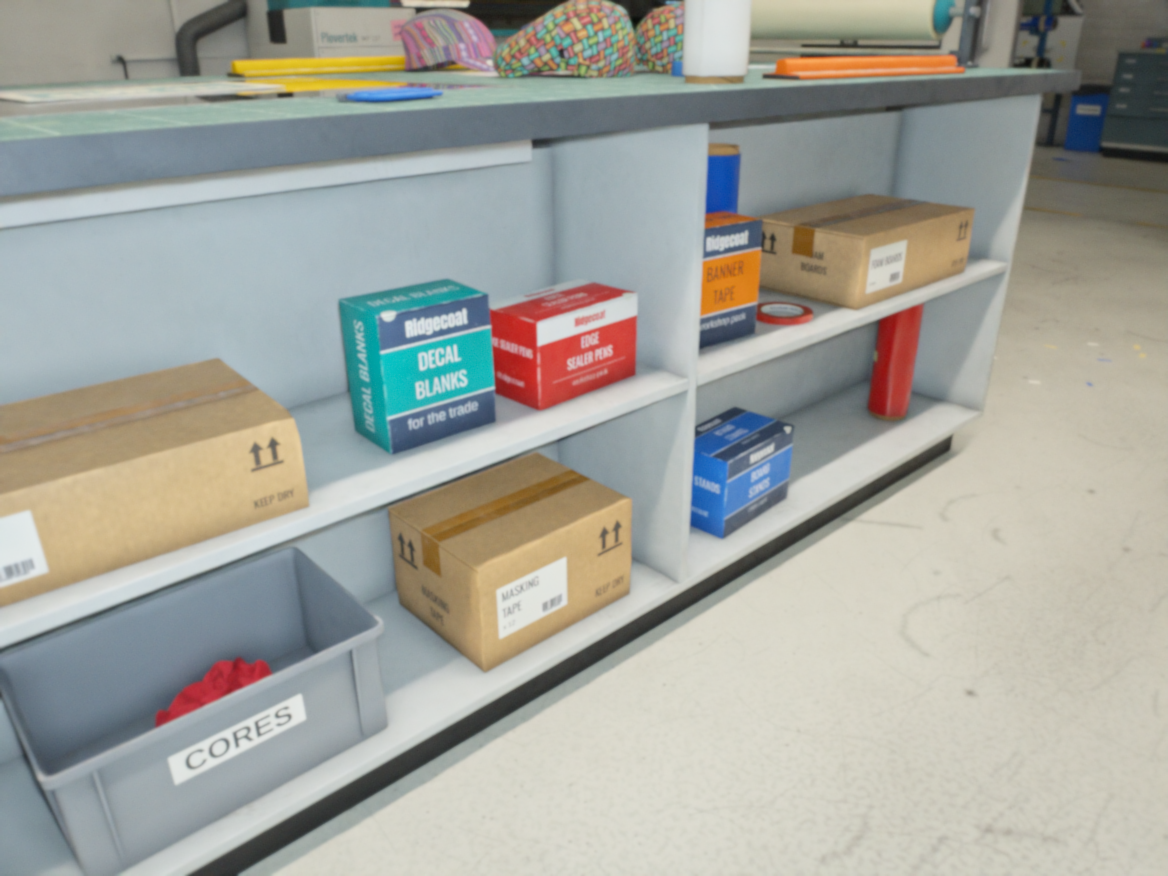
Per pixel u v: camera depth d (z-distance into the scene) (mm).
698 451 1594
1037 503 1974
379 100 928
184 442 876
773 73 1381
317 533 1340
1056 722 1341
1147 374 2723
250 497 928
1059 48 7986
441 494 1408
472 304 1103
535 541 1275
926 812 1188
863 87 1319
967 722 1345
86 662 1116
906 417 2127
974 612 1603
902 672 1454
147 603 1155
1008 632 1548
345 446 1122
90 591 828
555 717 1366
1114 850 1125
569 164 1396
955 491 2030
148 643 1166
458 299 1088
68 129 706
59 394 999
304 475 961
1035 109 1867
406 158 1125
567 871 1110
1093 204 5505
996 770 1255
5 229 947
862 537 1848
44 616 797
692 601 1624
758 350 1451
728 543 1606
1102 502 1975
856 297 1645
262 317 1177
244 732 1025
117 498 839
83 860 936
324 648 1281
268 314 1181
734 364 1401
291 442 938
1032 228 4805
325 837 1159
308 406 1245
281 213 1151
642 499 1497
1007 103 1906
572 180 1401
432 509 1363
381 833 1165
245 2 3629
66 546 823
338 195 1196
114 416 934
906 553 1789
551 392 1226
